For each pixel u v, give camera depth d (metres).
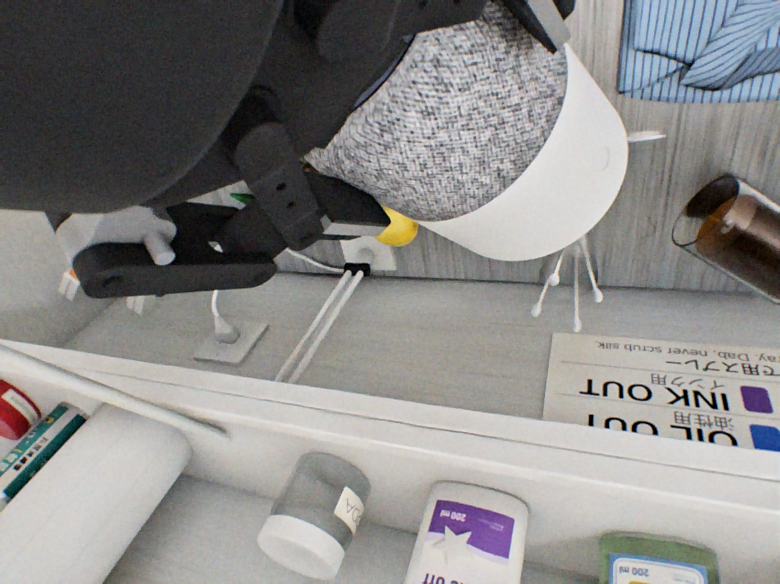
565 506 0.337
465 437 0.318
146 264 0.115
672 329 0.580
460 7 0.096
